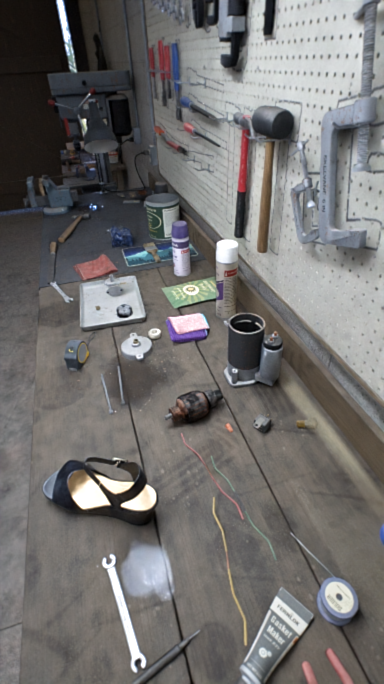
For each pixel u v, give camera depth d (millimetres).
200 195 1513
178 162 1726
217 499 716
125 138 3340
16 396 2228
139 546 652
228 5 860
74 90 2288
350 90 619
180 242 1363
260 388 949
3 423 2064
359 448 778
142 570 621
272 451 798
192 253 1602
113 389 965
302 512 690
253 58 893
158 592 596
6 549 1527
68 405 928
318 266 815
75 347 1008
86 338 1149
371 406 781
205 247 1533
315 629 550
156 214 1670
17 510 1659
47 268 1550
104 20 3079
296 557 629
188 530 672
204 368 1017
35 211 5033
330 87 662
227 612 571
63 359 1072
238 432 841
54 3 3950
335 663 511
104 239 1776
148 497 649
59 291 1381
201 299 1277
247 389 948
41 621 571
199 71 1241
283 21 752
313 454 788
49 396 956
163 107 1776
